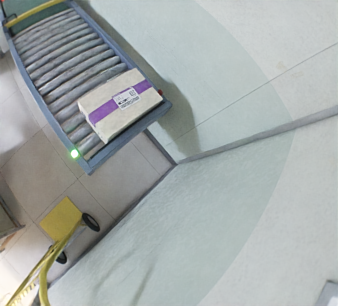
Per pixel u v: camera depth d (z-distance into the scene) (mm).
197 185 776
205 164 949
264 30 349
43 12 534
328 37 215
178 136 1168
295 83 398
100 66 679
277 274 187
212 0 371
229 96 642
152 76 896
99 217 1246
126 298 364
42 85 566
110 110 568
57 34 603
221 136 852
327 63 270
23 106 1076
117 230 1055
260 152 578
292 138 470
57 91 578
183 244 456
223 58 531
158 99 660
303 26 252
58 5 580
